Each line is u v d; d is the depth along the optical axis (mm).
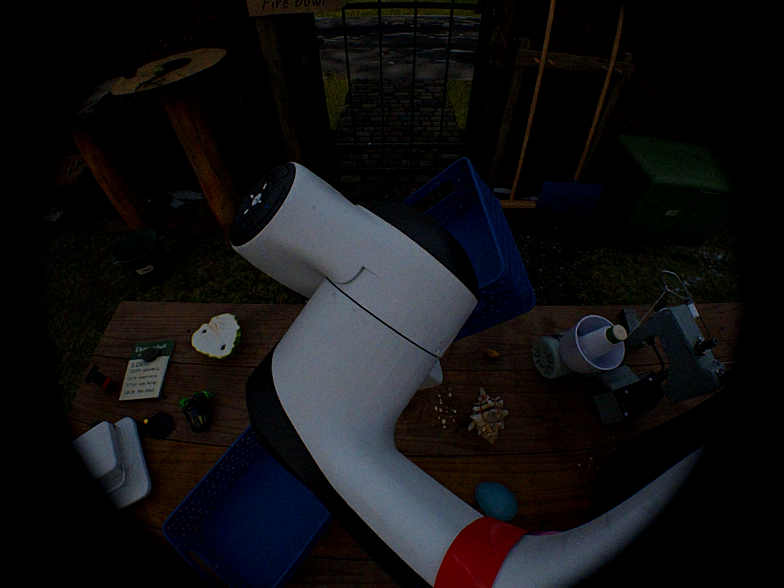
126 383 667
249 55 1827
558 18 1639
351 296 177
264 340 755
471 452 595
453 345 741
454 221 649
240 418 638
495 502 492
